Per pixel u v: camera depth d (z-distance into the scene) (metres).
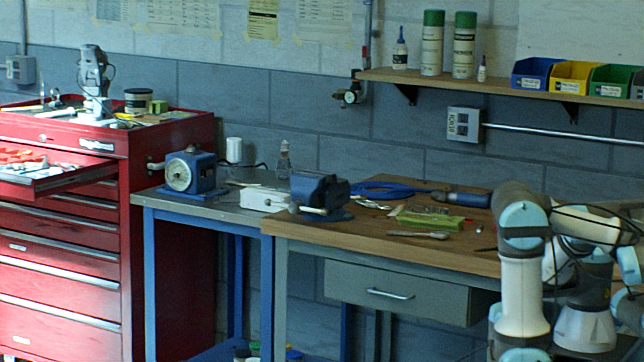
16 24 4.554
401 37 3.565
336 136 3.879
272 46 3.946
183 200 3.588
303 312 4.081
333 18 3.798
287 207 3.107
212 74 4.100
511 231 1.805
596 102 3.180
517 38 3.448
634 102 3.125
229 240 4.106
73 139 3.829
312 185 3.098
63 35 4.435
